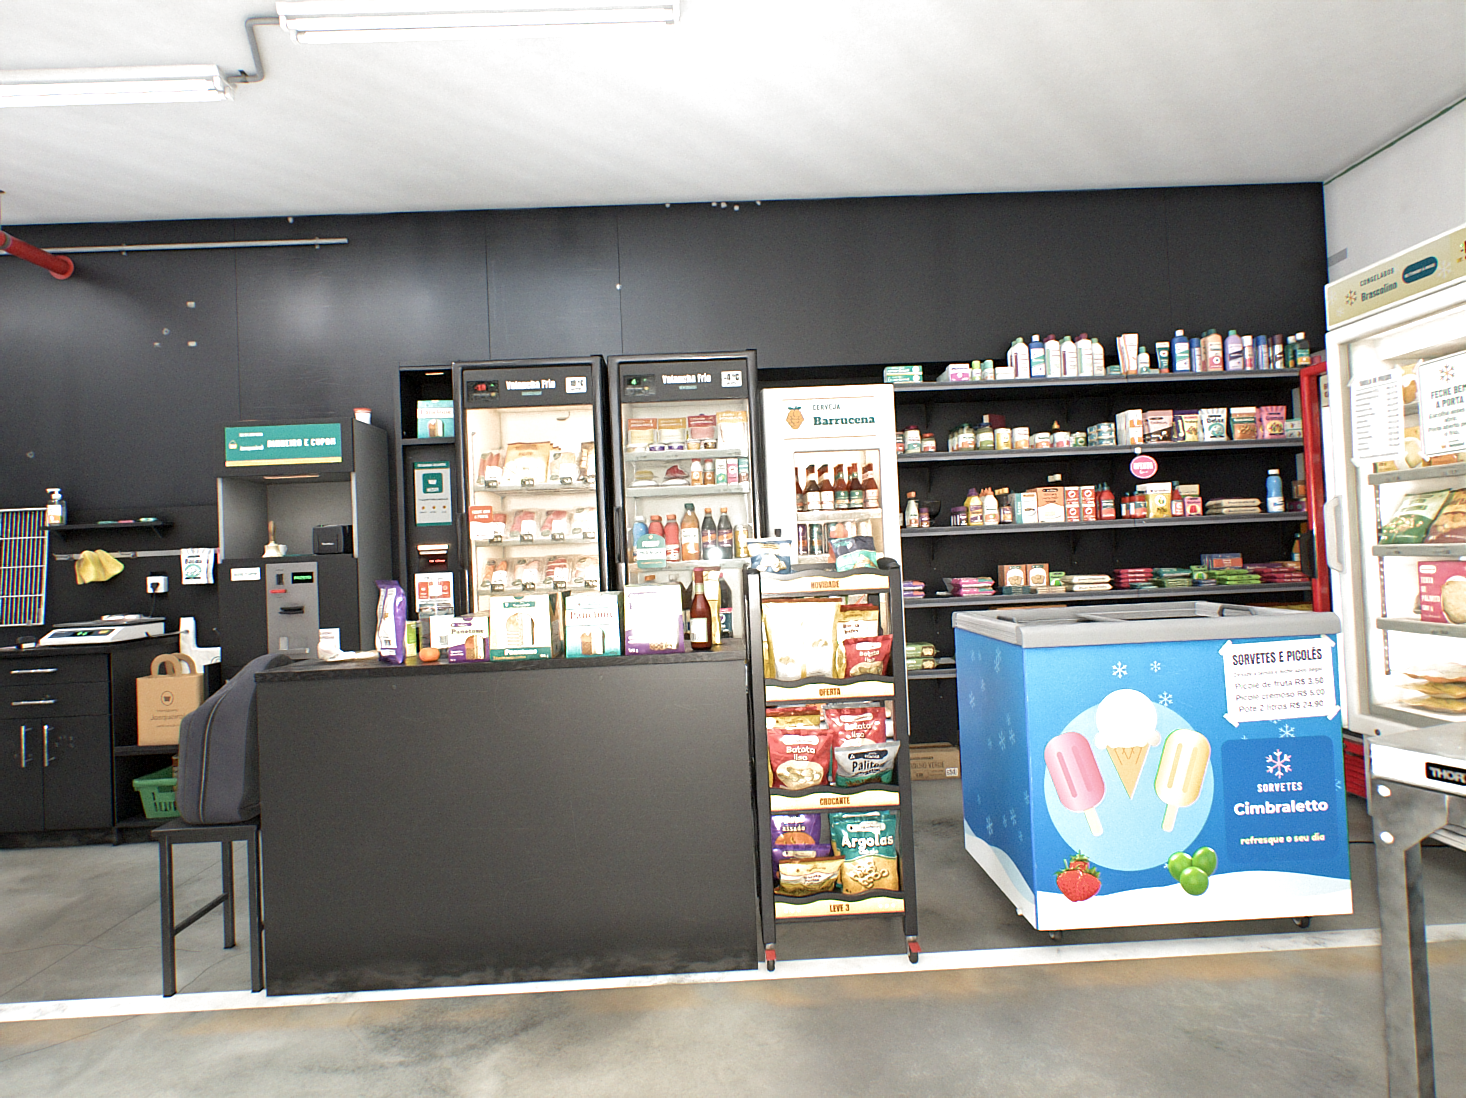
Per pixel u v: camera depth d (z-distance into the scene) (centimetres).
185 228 399.4
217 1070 185.2
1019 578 412.8
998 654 240.4
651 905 218.8
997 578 434.9
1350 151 381.3
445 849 217.9
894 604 222.0
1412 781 120.9
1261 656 222.7
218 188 369.6
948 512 435.1
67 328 397.0
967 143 358.0
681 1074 176.6
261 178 362.0
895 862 227.4
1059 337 408.0
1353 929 227.8
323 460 358.4
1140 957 217.5
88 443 396.1
